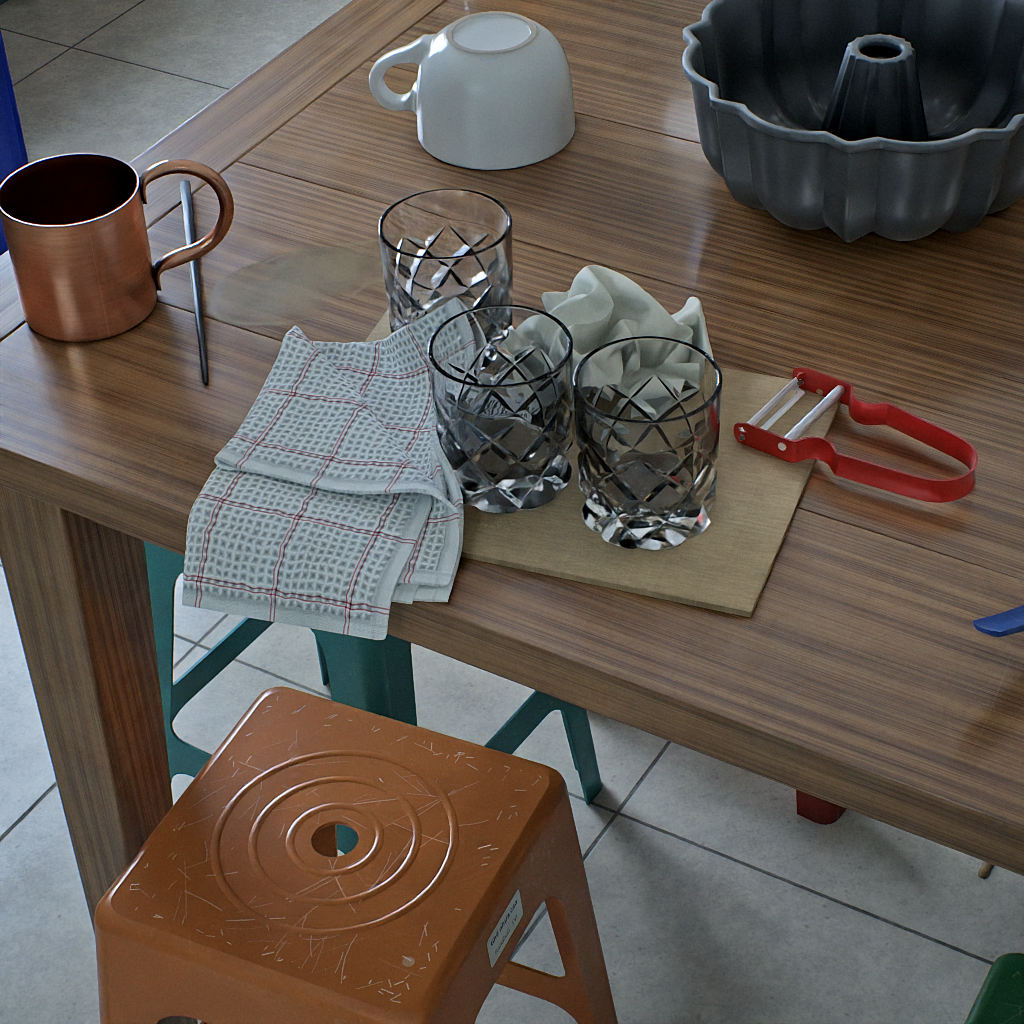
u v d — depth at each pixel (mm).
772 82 1545
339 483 1224
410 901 1397
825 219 1397
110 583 1461
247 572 1200
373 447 1240
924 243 1424
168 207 1500
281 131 1576
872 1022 1856
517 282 1408
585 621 1151
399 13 1716
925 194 1359
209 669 1992
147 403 1321
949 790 1046
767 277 1400
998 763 1059
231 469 1246
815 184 1374
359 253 1442
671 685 1111
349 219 1477
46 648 1495
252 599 1199
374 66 1543
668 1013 1873
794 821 2039
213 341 1370
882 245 1424
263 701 1546
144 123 3140
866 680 1107
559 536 1200
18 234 1332
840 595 1159
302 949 1370
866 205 1373
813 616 1147
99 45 3338
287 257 1443
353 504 1216
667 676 1116
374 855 1428
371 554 1185
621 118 1570
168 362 1354
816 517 1210
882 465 1244
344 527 1201
